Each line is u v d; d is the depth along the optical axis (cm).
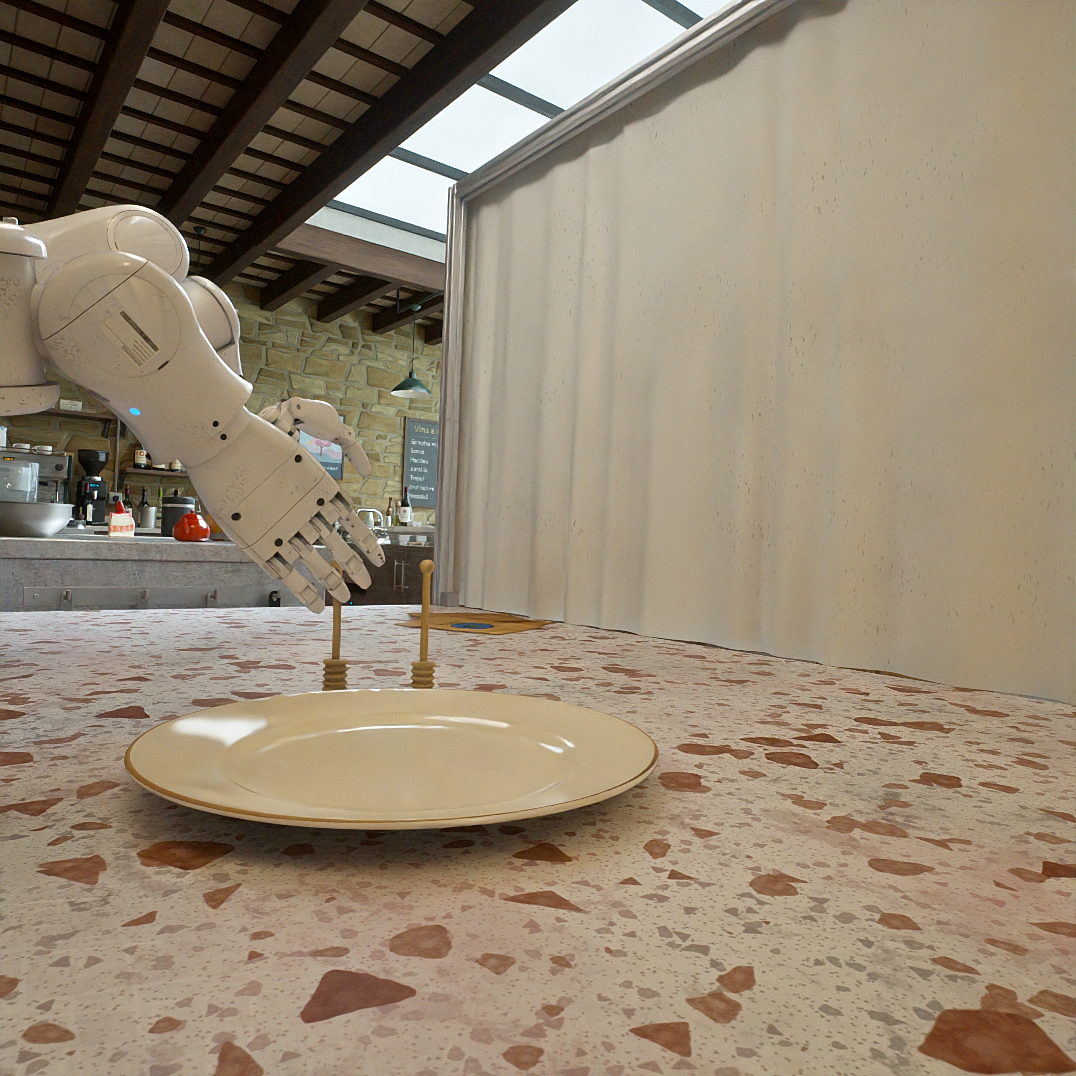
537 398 139.1
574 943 24.9
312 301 695.4
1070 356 73.5
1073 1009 22.3
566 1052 19.6
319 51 308.8
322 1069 18.6
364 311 725.8
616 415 122.1
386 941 24.6
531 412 140.7
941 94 83.7
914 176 86.1
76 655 77.7
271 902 27.0
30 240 40.7
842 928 26.6
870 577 88.7
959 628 78.9
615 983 22.7
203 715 45.1
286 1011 20.8
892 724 59.7
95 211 70.6
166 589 160.2
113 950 23.5
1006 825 37.7
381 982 22.3
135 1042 19.3
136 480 610.3
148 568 158.6
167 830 33.1
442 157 472.2
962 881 30.9
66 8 318.5
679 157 113.6
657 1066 19.2
